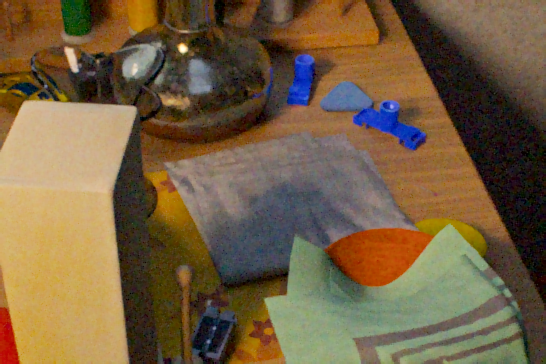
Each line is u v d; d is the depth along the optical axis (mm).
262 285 807
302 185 889
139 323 662
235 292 800
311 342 688
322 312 708
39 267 595
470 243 825
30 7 1047
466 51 1285
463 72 1304
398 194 891
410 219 868
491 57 1297
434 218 869
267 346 760
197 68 908
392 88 1008
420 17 1245
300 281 728
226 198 875
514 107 1351
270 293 800
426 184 902
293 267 733
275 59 1041
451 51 1282
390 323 710
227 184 888
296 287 723
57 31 1043
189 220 860
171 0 892
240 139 944
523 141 1388
